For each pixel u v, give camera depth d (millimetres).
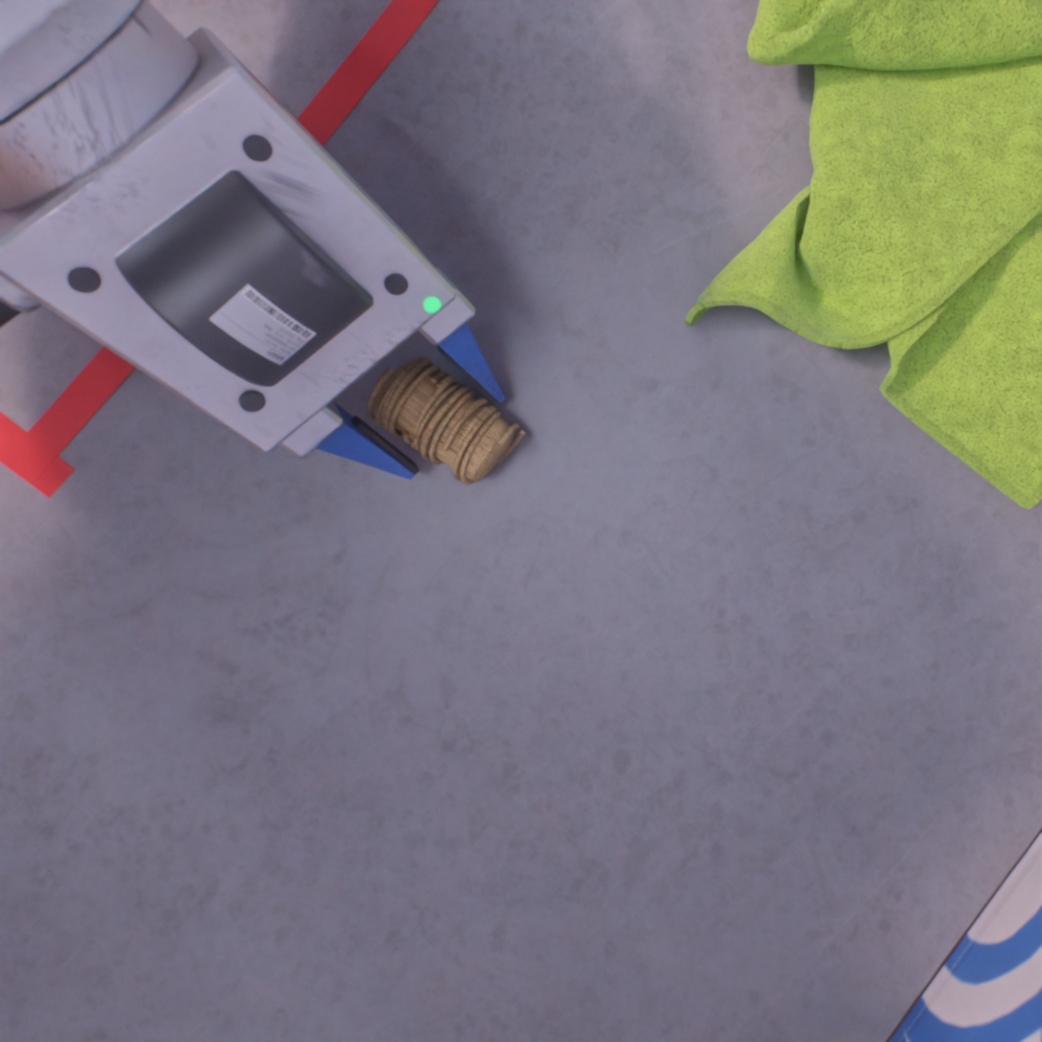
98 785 326
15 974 323
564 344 331
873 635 327
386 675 327
